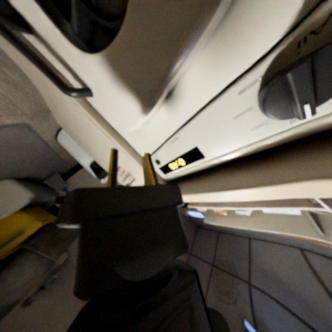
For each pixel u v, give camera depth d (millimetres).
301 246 948
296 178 89
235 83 94
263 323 837
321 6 55
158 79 103
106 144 334
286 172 102
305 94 58
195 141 173
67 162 1051
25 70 264
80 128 361
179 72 101
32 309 554
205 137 158
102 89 151
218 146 157
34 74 253
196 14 57
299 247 977
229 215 868
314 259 880
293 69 55
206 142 163
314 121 81
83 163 743
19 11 125
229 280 1207
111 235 54
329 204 297
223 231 1795
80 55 122
